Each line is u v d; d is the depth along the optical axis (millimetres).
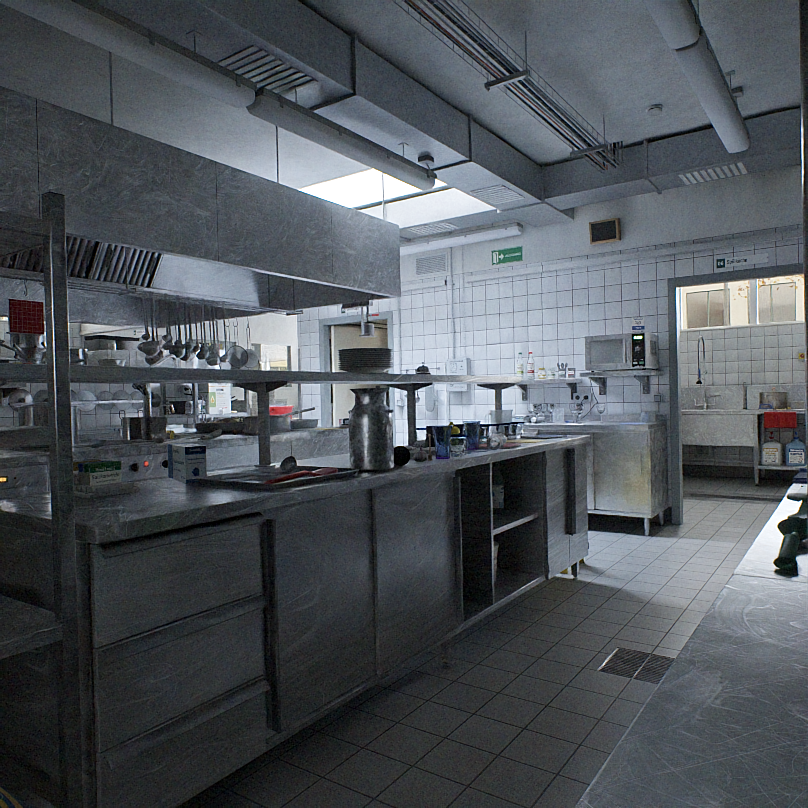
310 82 3319
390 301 7368
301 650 2017
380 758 2117
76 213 3090
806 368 389
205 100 4204
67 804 1405
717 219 5439
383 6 3238
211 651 1712
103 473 1938
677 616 3378
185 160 3596
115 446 3476
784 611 784
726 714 539
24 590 1629
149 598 1565
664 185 5215
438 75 3949
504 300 6565
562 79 4037
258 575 1848
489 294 6658
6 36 3422
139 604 1543
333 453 4772
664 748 490
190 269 5261
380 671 2312
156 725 1586
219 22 2788
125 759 1476
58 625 1394
